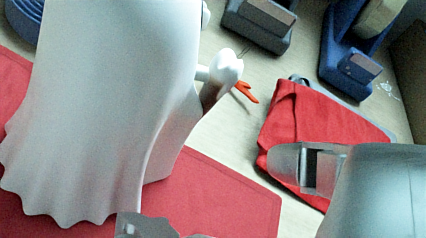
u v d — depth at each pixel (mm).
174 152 226
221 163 286
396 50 587
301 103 346
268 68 407
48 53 143
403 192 72
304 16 542
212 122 312
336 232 68
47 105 159
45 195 193
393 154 93
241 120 331
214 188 268
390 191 74
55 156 175
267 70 404
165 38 132
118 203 216
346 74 429
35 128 172
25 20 262
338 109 363
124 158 185
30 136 177
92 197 199
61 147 171
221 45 393
